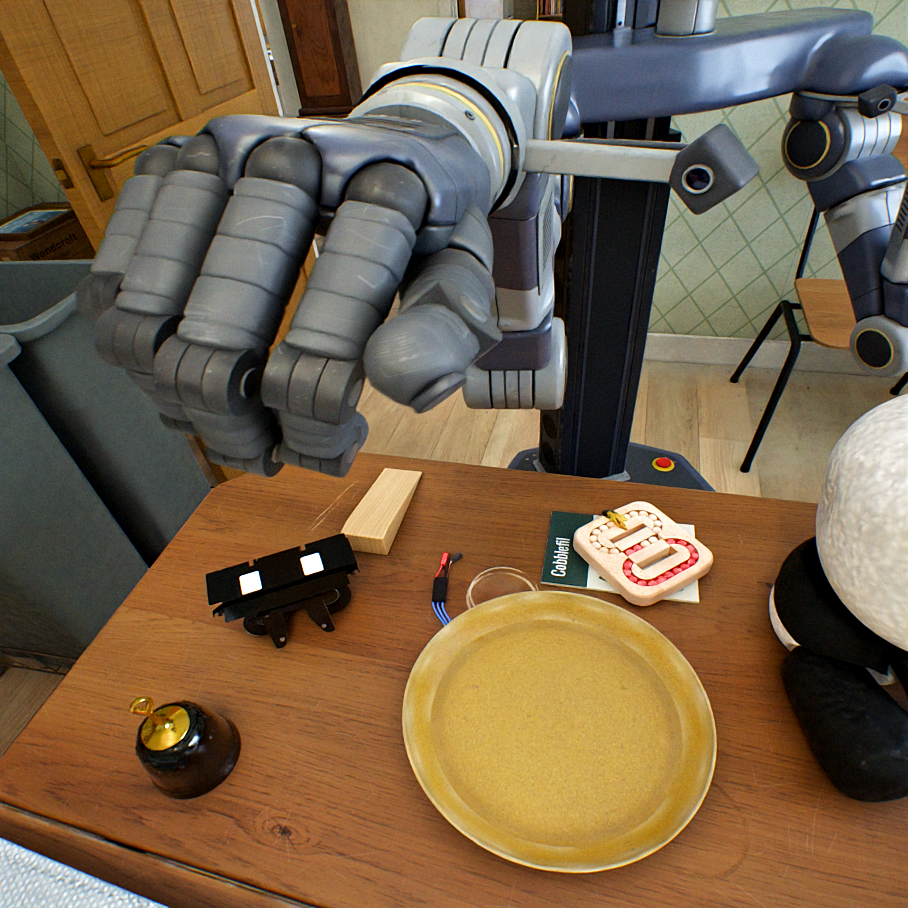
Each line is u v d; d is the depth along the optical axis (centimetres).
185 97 144.2
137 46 128.3
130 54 126.6
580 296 102.0
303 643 59.2
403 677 55.6
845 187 74.9
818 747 44.1
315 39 352.1
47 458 98.6
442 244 14.2
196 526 72.7
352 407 12.6
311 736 52.0
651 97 67.6
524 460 147.1
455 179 14.2
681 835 44.0
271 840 46.0
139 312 12.6
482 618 57.7
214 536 71.2
